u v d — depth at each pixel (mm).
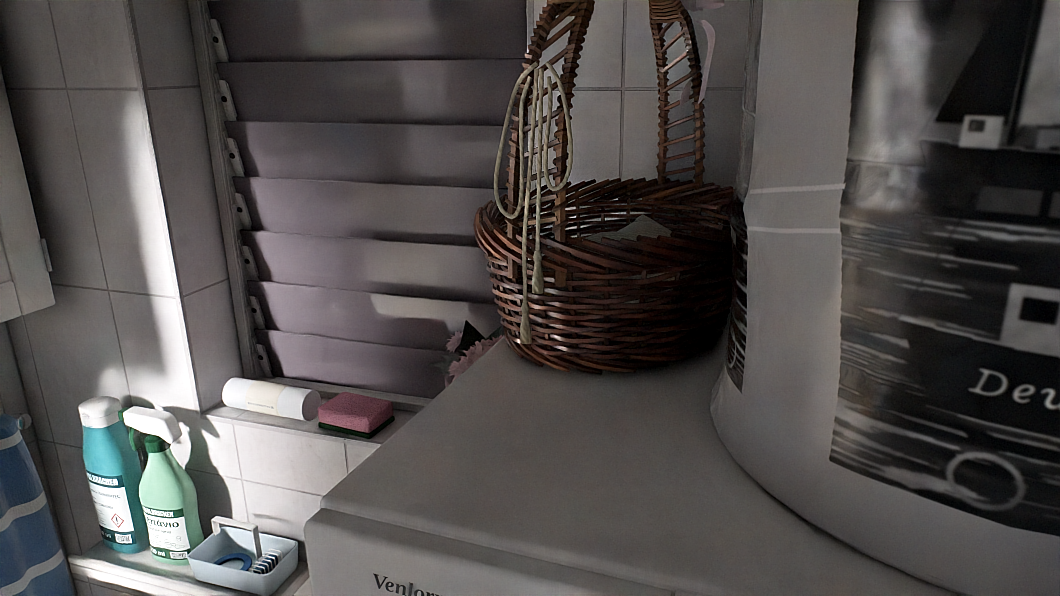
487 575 372
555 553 376
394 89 995
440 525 399
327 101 1038
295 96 1050
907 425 343
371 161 1045
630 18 754
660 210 781
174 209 1046
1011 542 324
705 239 556
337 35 1001
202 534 1158
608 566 366
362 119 1035
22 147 1077
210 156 1104
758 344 424
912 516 350
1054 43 273
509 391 558
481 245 581
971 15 288
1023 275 295
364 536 398
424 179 1033
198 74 1067
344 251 1098
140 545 1169
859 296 350
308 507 1117
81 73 1001
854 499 369
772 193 390
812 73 355
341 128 1032
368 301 1110
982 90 291
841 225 347
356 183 1050
